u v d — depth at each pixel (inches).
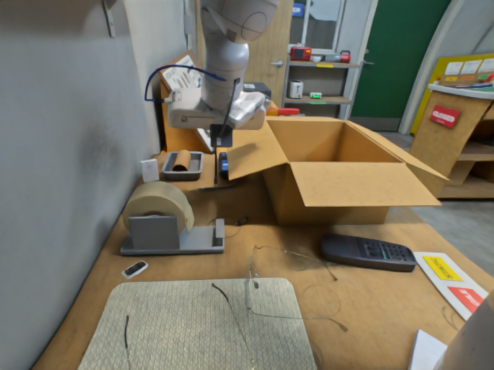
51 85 13.95
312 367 13.00
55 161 14.24
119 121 23.63
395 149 25.25
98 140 19.46
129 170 26.30
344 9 131.28
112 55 21.94
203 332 14.29
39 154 12.97
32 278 12.61
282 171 21.59
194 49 110.69
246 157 22.79
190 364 12.86
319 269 18.85
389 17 136.60
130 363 12.78
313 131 31.29
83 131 17.25
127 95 25.71
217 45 15.63
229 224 22.77
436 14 138.55
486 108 77.78
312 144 32.10
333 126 31.18
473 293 17.57
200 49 109.22
